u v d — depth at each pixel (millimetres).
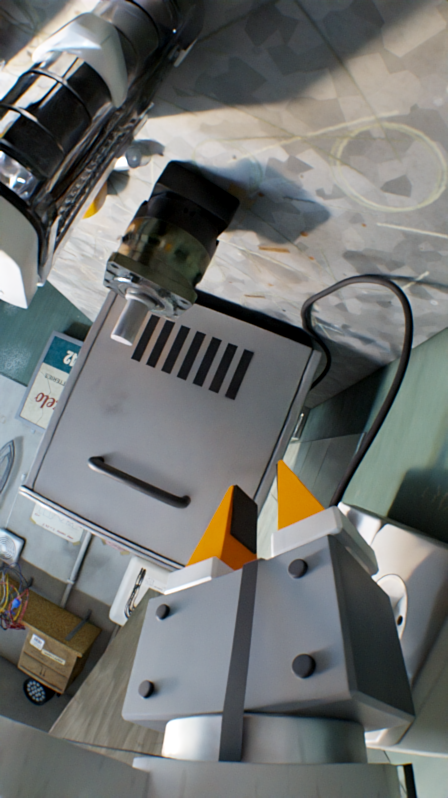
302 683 70
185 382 412
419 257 212
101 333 426
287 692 71
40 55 85
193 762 58
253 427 402
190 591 120
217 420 405
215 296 430
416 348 337
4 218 82
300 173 189
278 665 78
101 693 538
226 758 60
